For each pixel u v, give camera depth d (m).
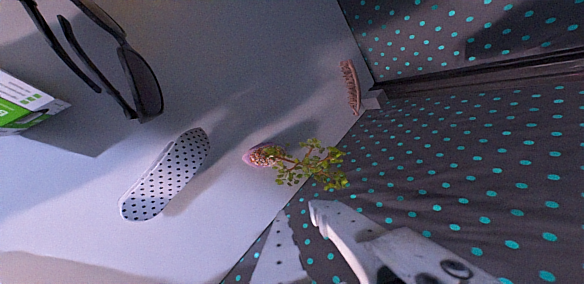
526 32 0.260
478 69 0.312
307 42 0.306
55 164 0.154
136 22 0.175
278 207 0.308
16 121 0.114
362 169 0.301
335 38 0.346
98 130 0.168
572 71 0.250
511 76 0.287
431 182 0.233
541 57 0.265
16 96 0.110
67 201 0.161
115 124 0.174
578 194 0.165
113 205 0.180
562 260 0.141
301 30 0.295
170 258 0.216
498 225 0.173
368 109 0.436
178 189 0.177
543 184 0.182
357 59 0.396
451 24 0.290
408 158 0.277
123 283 0.191
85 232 0.170
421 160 0.265
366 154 0.324
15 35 0.136
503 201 0.186
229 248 0.261
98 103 0.166
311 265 0.221
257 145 0.264
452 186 0.218
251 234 0.281
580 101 0.228
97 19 0.123
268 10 0.256
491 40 0.284
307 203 0.298
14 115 0.110
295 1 0.282
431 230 0.194
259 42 0.254
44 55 0.145
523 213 0.172
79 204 0.165
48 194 0.154
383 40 0.358
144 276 0.202
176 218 0.215
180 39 0.198
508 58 0.293
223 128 0.237
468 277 0.050
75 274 0.169
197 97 0.214
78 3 0.116
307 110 0.323
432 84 0.348
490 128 0.255
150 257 0.204
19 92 0.110
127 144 0.181
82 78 0.149
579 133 0.202
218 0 0.216
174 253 0.218
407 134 0.317
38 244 0.153
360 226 0.087
